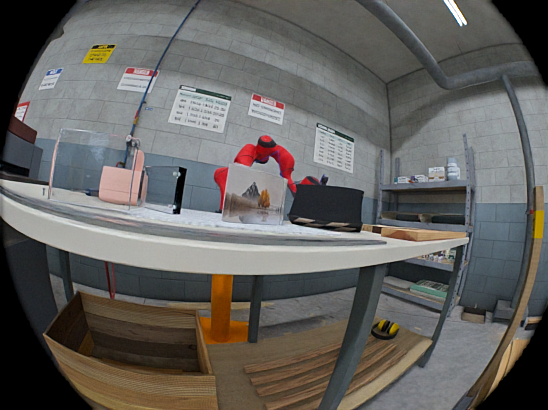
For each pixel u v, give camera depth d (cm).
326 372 59.3
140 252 14.6
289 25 194.9
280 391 48.8
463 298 141.6
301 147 198.5
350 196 64.1
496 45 83.8
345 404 40.6
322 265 24.0
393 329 86.6
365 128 248.9
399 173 260.9
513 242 100.4
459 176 161.3
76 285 89.0
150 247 15.1
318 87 211.8
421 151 228.8
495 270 114.5
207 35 148.6
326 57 221.1
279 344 81.7
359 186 238.7
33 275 26.9
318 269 23.8
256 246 21.4
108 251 12.9
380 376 53.9
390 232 52.0
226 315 101.7
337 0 146.3
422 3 104.9
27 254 25.5
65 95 82.0
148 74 125.4
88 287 97.4
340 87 229.5
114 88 111.0
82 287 92.1
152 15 115.3
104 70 102.2
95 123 105.6
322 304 179.9
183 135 145.3
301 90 200.1
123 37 104.8
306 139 201.6
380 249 30.0
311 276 203.3
